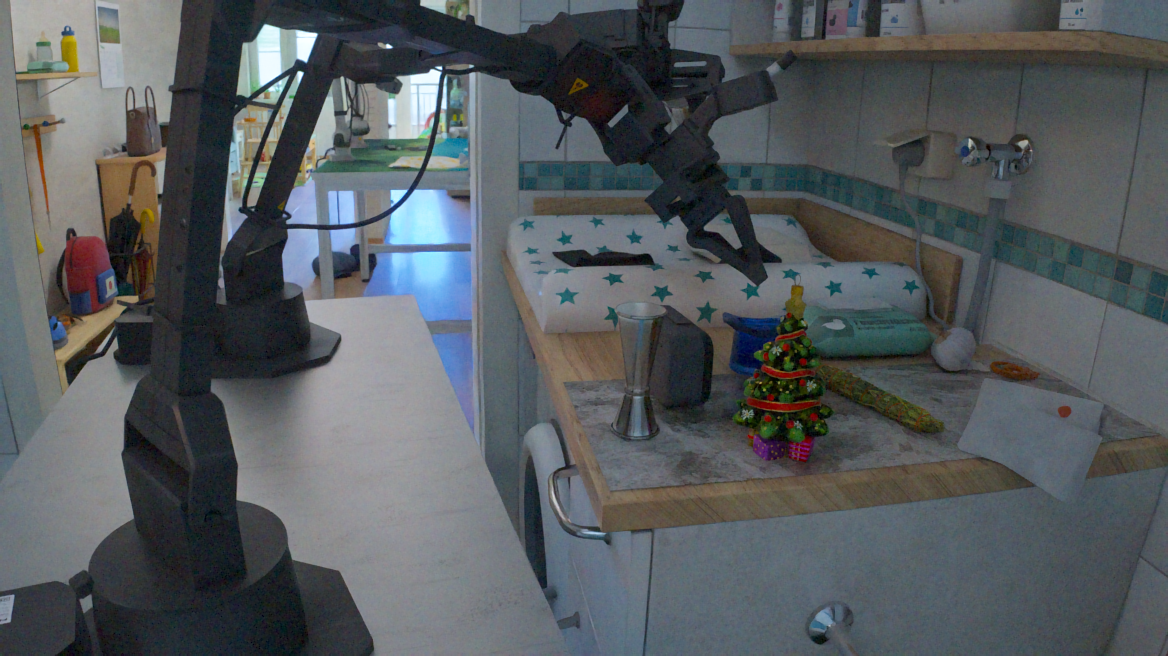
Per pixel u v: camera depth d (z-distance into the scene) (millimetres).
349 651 483
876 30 1235
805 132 1518
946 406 806
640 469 668
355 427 820
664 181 606
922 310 1106
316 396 894
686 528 637
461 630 521
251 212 940
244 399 878
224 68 397
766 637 690
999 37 713
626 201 1475
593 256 1292
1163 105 720
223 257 946
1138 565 765
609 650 732
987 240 967
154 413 425
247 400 876
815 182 1507
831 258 1366
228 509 421
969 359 884
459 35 516
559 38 588
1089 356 843
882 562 688
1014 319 970
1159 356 743
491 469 1627
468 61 566
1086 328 846
